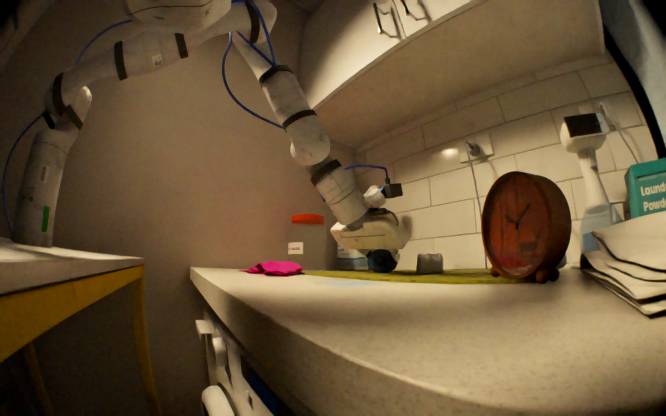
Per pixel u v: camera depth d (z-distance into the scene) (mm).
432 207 737
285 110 409
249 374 238
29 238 156
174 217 609
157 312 541
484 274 306
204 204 670
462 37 401
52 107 174
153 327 524
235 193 735
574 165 367
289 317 113
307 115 413
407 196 824
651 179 120
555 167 414
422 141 783
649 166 121
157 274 559
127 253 510
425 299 162
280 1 923
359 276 405
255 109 803
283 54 903
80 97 226
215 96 709
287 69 399
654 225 60
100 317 425
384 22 505
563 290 113
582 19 158
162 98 591
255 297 171
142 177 554
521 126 490
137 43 236
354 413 58
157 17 89
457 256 648
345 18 671
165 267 577
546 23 246
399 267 823
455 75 545
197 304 619
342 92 685
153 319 529
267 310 127
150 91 563
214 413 302
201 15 95
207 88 691
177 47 289
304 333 87
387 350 67
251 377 232
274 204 816
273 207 812
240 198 743
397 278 338
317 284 292
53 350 283
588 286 102
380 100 716
